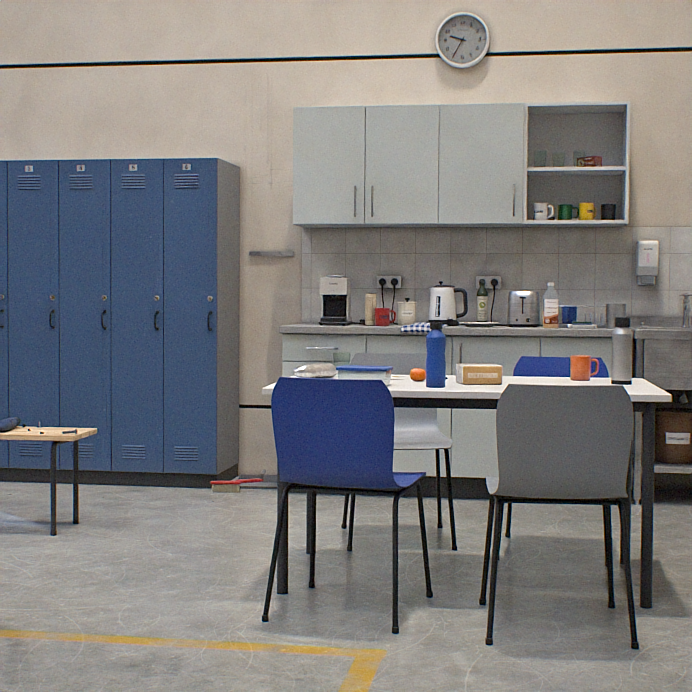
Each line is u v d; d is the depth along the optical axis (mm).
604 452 3641
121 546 5050
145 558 4825
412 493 6329
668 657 3550
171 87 6980
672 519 5739
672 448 6197
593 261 6628
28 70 7115
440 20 6715
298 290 6910
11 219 6644
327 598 4211
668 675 3382
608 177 6586
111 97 7041
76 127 7083
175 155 6993
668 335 6045
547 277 6671
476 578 4522
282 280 6923
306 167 6536
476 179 6392
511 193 6366
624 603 4169
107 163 6541
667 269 6566
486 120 6371
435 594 4277
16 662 3462
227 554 4909
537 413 3630
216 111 6943
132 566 4683
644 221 6584
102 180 6550
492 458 6184
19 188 6625
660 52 6533
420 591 4319
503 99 6678
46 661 3473
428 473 6241
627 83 6568
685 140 6531
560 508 6015
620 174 6541
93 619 3922
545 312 6157
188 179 6472
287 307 6925
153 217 6513
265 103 6895
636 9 6543
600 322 6473
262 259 6937
